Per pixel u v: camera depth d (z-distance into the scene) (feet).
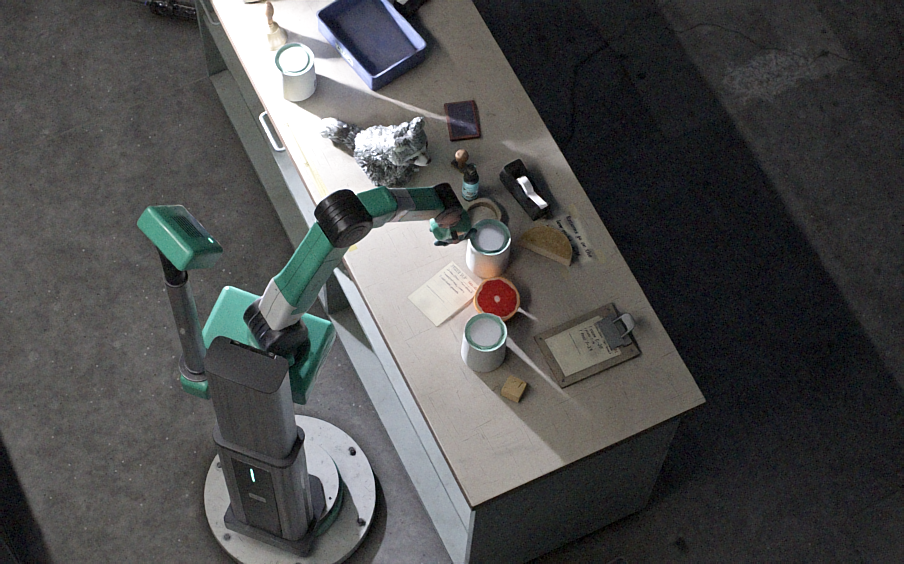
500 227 14.224
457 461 13.798
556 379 14.087
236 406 13.490
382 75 15.018
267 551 16.354
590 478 14.830
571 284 14.455
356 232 12.630
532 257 14.551
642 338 14.266
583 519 15.903
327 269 12.963
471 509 13.721
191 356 13.457
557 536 16.012
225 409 13.648
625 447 14.498
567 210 14.740
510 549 15.665
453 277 14.456
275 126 15.080
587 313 14.306
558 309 14.360
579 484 14.837
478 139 15.008
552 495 14.756
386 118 15.077
